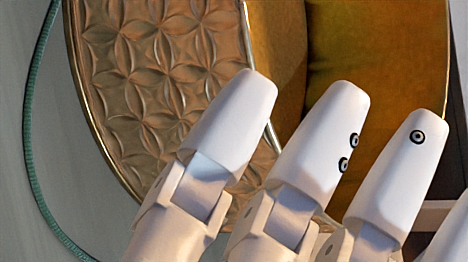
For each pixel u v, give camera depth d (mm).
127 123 441
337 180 243
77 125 444
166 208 219
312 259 605
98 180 454
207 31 407
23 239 415
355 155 562
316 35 602
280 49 578
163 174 230
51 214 425
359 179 547
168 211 218
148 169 453
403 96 569
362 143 566
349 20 592
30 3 424
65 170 437
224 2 402
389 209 245
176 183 224
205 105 419
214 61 409
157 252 211
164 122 432
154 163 448
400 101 568
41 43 425
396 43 578
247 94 235
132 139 444
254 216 231
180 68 417
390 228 244
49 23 429
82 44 438
